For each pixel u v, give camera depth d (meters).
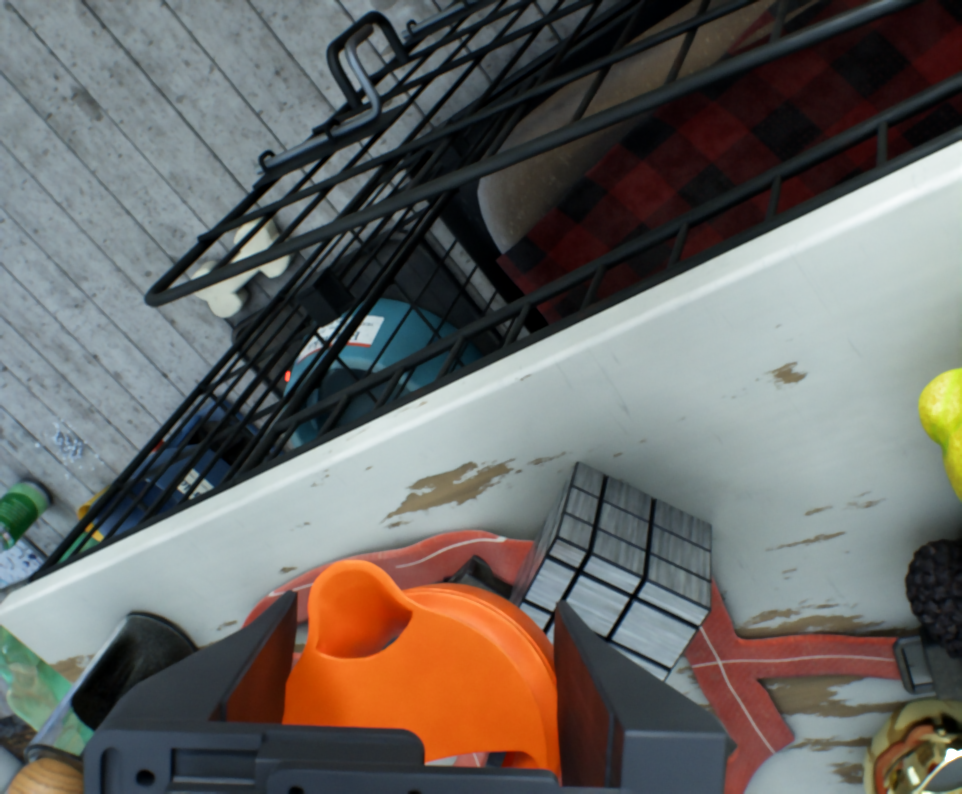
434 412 0.389
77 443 1.555
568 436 0.374
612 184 0.943
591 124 0.355
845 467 0.345
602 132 0.895
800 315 0.314
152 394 1.430
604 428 0.367
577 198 0.951
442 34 0.971
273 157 0.568
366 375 0.898
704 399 0.345
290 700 0.249
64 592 0.558
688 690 0.447
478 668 0.240
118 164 1.190
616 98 0.880
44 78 1.144
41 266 1.336
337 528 0.450
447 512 0.421
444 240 1.118
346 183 1.110
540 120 0.947
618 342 0.341
